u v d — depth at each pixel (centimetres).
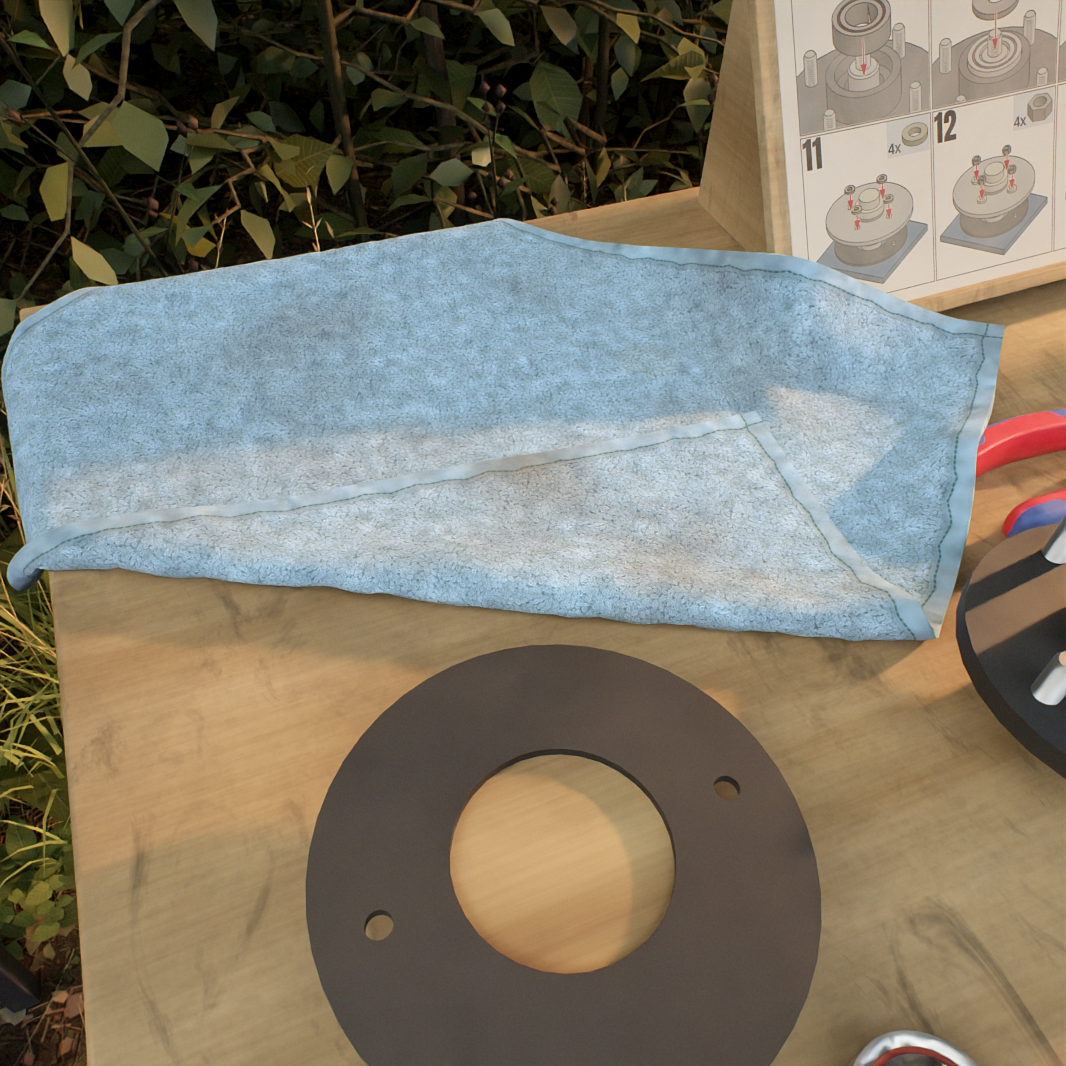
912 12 49.2
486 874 29.8
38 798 104.8
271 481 44.9
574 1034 26.6
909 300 53.4
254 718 36.8
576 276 57.3
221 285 55.2
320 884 29.1
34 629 113.1
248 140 108.4
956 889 33.1
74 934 104.9
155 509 43.5
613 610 39.0
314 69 123.1
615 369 51.4
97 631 39.4
